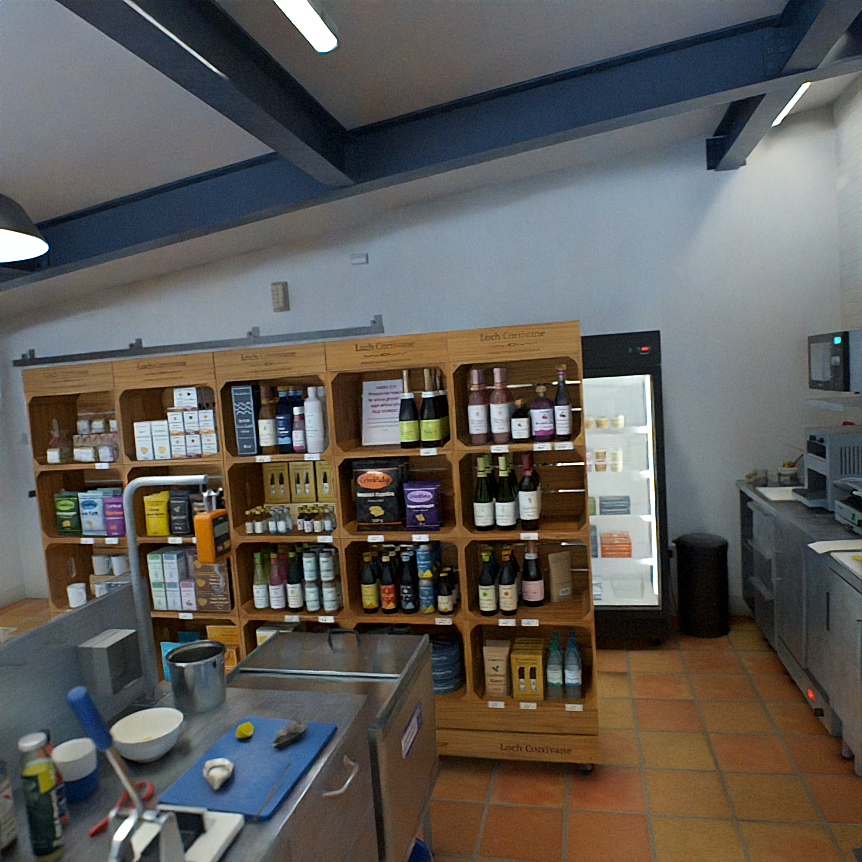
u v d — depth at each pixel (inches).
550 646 106.34
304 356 108.38
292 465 121.14
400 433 107.86
